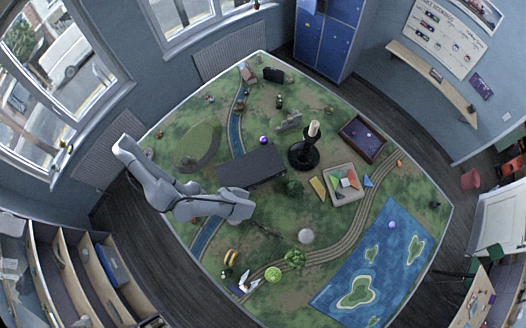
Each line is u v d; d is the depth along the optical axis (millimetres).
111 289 868
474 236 1167
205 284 1368
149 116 1659
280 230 745
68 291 504
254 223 761
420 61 1241
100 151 1296
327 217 757
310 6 1372
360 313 553
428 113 1645
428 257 615
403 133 1917
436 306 983
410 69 1491
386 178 810
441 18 750
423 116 1741
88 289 760
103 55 852
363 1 1030
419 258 622
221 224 761
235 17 1523
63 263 590
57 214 953
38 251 433
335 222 746
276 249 713
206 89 1080
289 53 2525
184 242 727
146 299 1150
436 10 732
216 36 1594
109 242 1368
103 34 716
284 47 2548
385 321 506
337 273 649
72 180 1129
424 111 1683
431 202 708
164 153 911
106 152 1376
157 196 380
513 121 539
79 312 445
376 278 618
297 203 788
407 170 819
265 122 958
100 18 601
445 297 1000
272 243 724
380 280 611
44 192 791
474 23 472
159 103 1662
